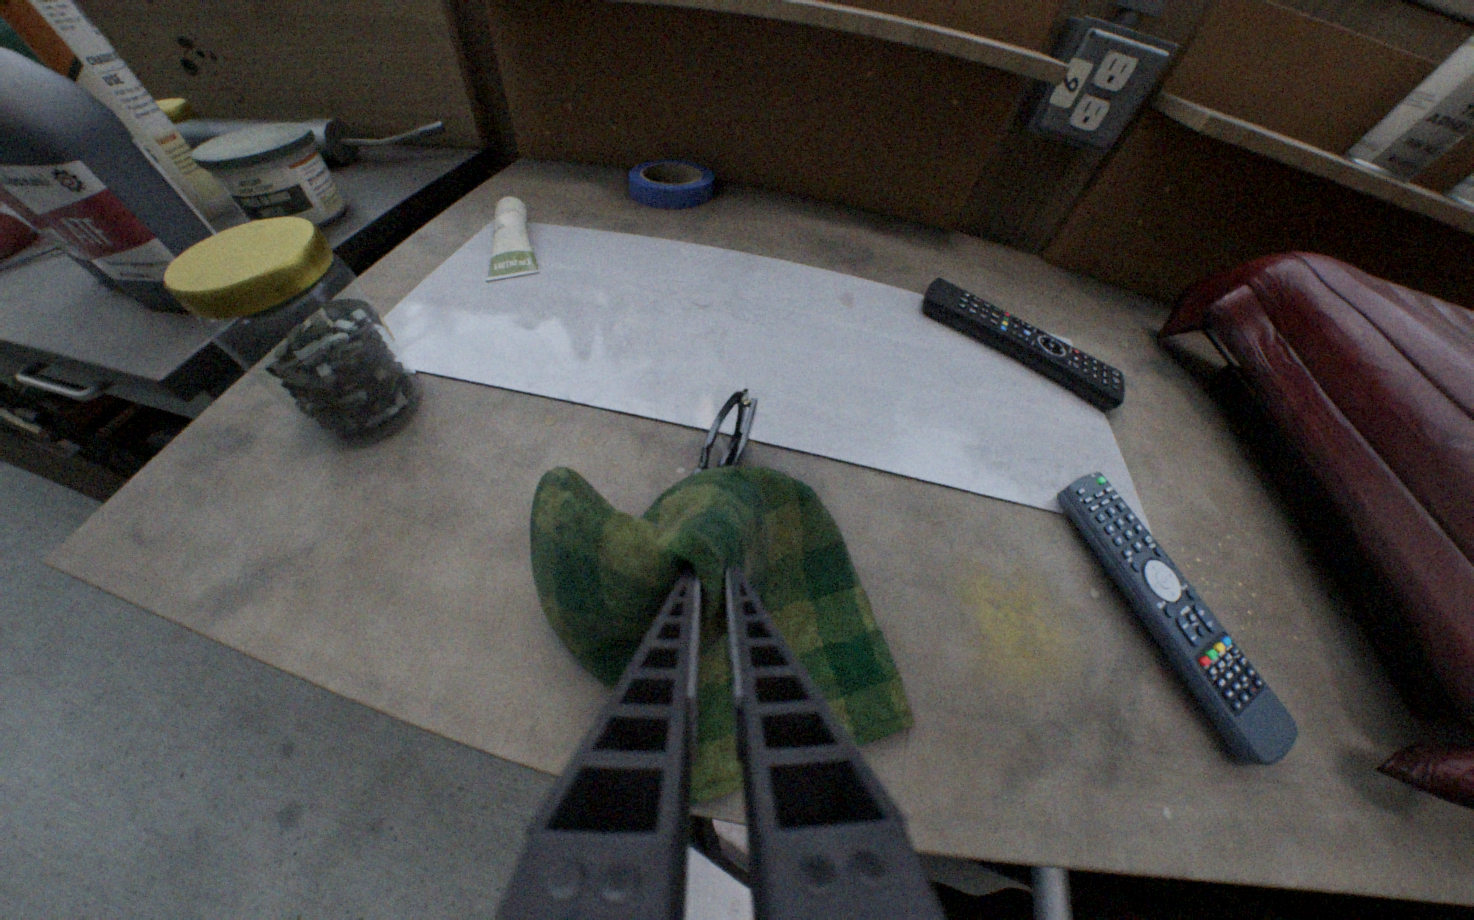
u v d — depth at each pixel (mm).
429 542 233
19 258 347
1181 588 236
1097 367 358
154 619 862
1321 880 163
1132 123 387
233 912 602
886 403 327
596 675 181
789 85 439
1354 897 236
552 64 457
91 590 873
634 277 391
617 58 443
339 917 627
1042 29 343
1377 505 227
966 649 227
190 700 782
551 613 169
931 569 254
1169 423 364
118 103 310
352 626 201
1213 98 343
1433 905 210
